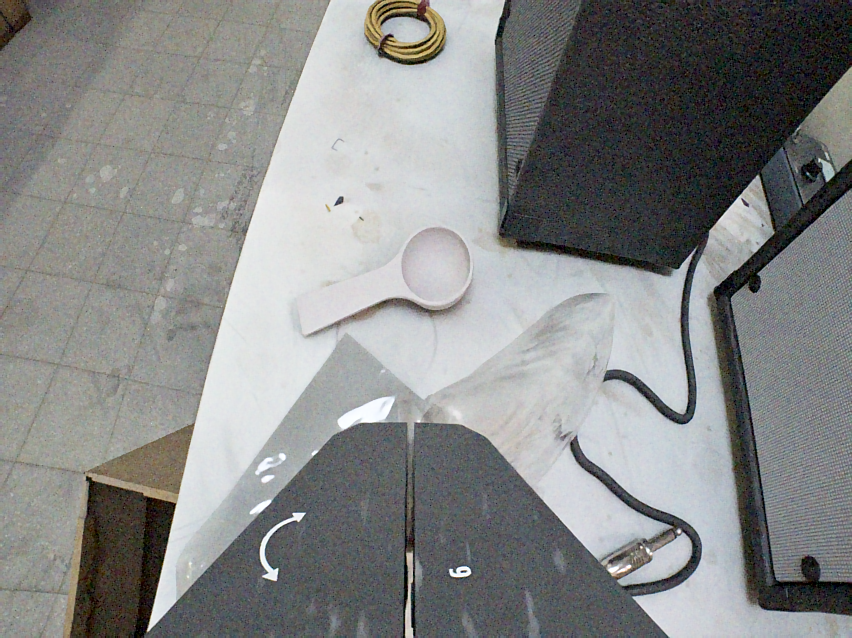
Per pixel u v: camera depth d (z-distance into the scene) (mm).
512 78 334
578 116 229
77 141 1181
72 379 917
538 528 65
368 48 391
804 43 182
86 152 1172
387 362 274
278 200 306
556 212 291
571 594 53
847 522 198
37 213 1062
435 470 77
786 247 267
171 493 479
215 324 1054
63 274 1011
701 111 219
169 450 611
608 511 262
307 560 55
